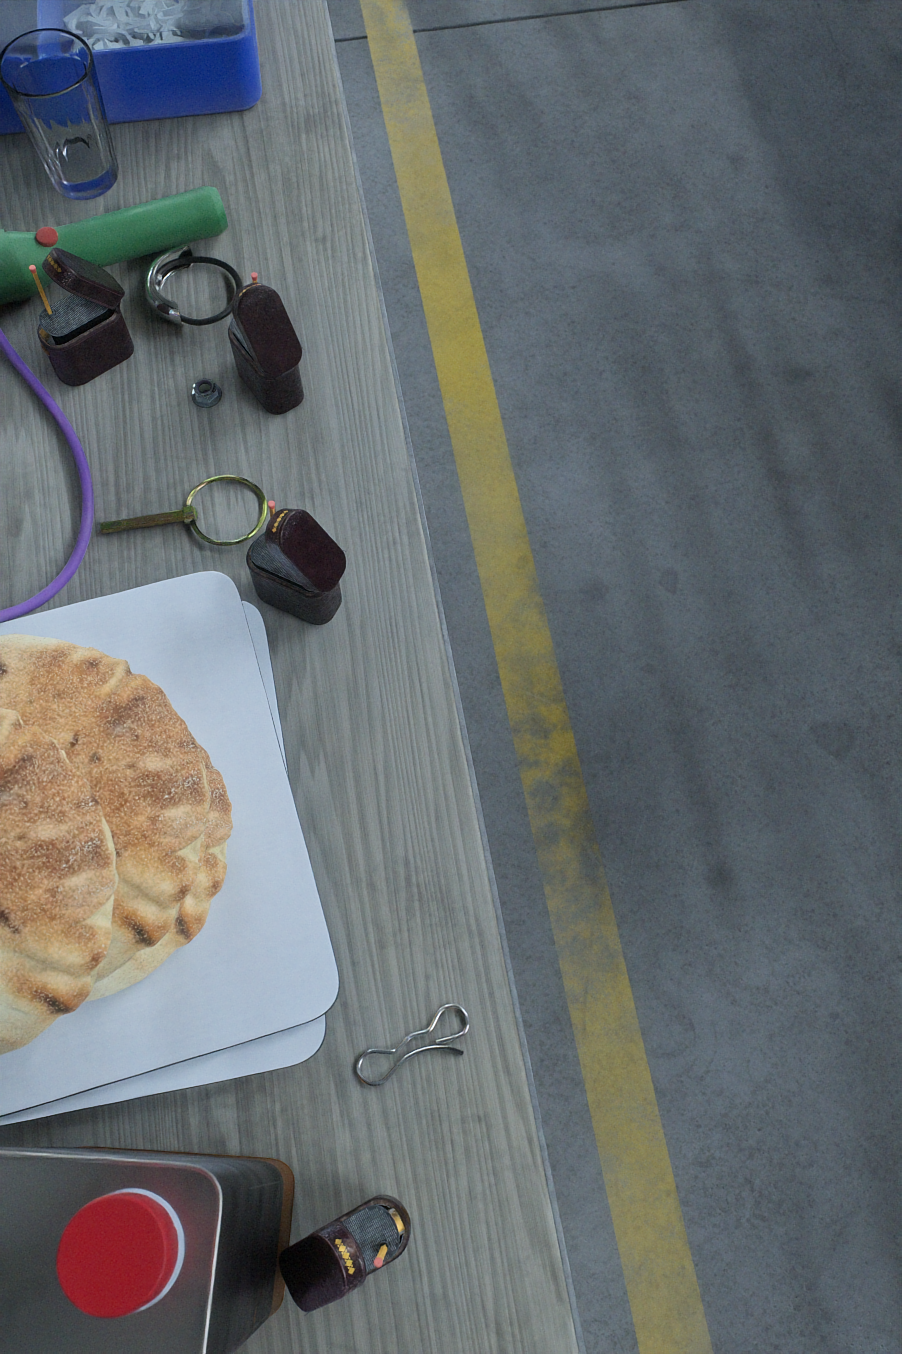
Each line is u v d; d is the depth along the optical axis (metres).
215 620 0.610
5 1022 0.434
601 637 1.503
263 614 0.631
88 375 0.680
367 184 1.781
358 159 1.800
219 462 0.666
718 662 1.491
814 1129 1.284
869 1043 1.318
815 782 1.432
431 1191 0.525
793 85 1.865
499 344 1.672
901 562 1.546
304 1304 0.462
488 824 1.410
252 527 0.651
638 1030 1.322
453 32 1.903
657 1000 1.335
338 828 0.587
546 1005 1.332
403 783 0.596
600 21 1.915
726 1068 1.307
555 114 1.837
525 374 1.653
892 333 1.685
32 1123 0.535
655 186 1.784
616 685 1.478
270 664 0.607
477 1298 0.509
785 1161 1.272
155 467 0.665
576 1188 1.260
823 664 1.491
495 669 1.485
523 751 1.444
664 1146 1.277
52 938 0.423
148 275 0.695
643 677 1.483
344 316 0.705
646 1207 1.254
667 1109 1.291
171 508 0.655
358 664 0.620
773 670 1.487
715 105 1.847
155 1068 0.527
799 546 1.554
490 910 0.573
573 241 1.743
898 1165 1.271
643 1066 1.307
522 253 1.734
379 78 1.863
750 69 1.877
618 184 1.785
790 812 1.418
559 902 1.375
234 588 0.617
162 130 0.759
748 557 1.547
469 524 1.563
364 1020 0.553
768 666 1.489
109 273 0.658
